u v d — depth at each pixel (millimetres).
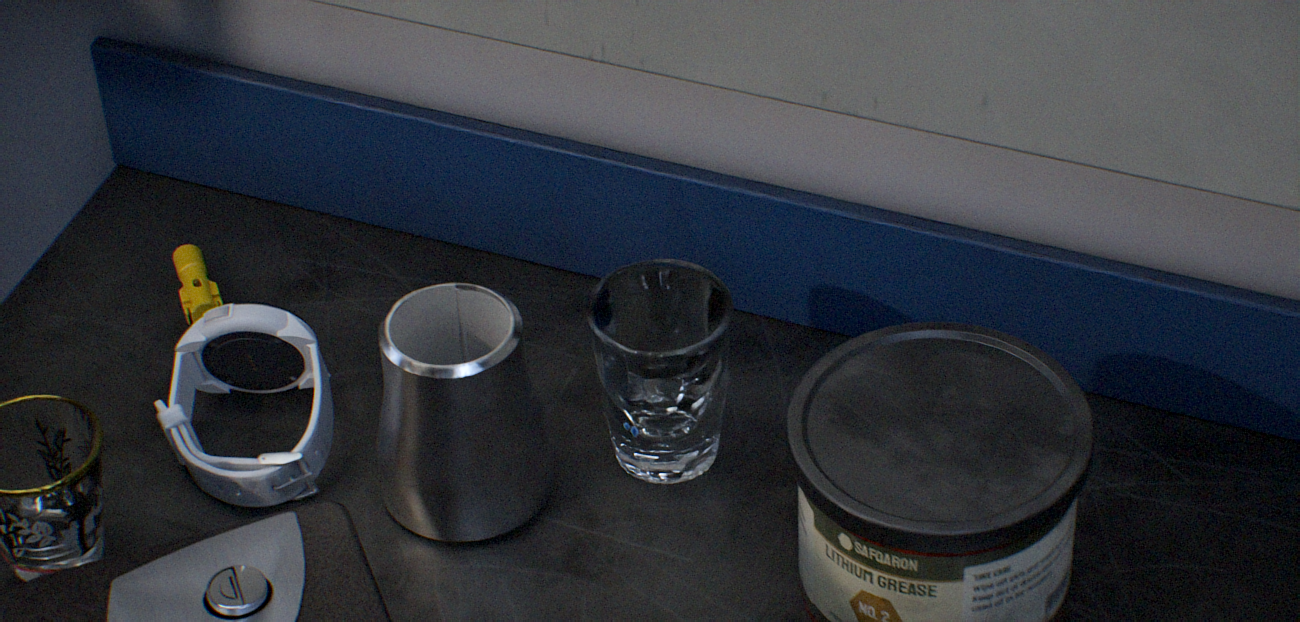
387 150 1108
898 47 946
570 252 1109
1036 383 959
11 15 1151
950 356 970
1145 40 910
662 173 1066
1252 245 1006
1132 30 909
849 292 1071
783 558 1004
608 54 992
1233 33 896
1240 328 1016
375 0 1014
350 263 1123
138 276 1119
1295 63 896
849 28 948
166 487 1034
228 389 1064
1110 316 1034
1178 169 938
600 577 999
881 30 944
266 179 1142
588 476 1035
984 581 930
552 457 1024
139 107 1141
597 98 1069
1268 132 916
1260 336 1016
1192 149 931
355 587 922
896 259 1052
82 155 1190
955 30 933
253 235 1136
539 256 1117
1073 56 924
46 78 1167
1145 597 988
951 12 929
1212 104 917
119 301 1108
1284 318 1006
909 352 972
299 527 942
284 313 1039
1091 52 920
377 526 1019
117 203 1152
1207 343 1026
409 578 1000
